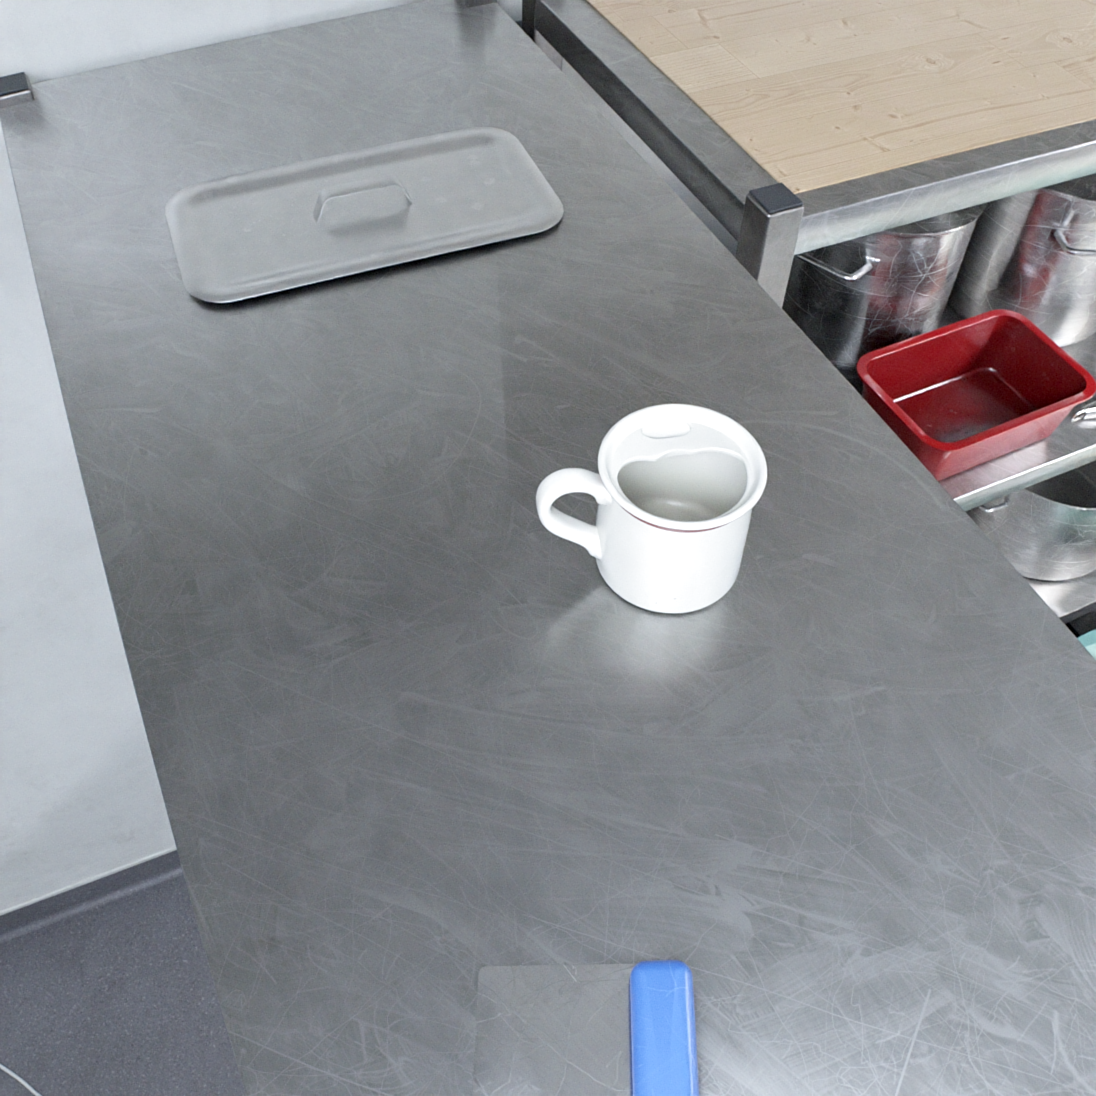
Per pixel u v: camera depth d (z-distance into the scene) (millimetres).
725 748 619
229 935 547
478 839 583
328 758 611
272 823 586
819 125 1036
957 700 640
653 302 866
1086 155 1045
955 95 1079
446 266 892
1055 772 611
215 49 1122
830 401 798
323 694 637
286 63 1103
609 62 1110
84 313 851
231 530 714
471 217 931
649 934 552
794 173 982
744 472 656
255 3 1149
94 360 816
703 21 1167
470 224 925
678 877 571
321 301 862
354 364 816
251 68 1096
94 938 2305
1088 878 571
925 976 539
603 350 829
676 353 829
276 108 1047
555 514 652
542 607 679
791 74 1097
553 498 631
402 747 617
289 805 593
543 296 869
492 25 1158
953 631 672
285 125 1027
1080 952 546
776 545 713
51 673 1777
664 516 718
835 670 653
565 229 926
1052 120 1054
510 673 649
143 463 750
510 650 659
